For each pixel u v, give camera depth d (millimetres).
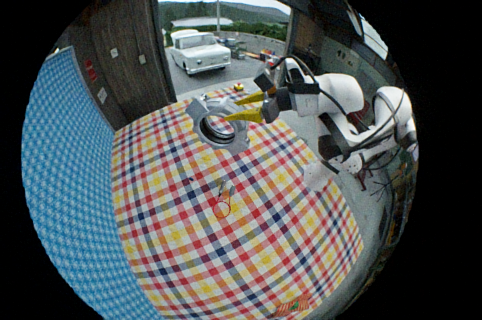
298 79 169
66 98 229
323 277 260
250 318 194
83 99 408
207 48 2618
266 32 4343
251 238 465
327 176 451
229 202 552
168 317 176
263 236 466
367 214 919
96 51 563
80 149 367
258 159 684
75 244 122
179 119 876
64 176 210
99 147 570
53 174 140
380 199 933
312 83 152
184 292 307
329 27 1132
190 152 716
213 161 682
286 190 579
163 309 213
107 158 642
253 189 592
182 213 532
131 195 566
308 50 1658
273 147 728
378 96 87
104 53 675
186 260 409
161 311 199
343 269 228
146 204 546
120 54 847
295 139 764
